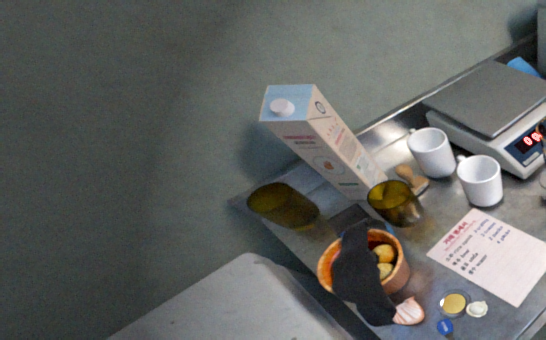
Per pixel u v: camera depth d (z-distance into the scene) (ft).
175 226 1.540
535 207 1.745
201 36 1.181
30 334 1.395
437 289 1.492
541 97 1.799
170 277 1.684
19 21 0.897
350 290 1.204
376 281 1.207
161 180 1.379
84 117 1.101
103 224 1.332
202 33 1.178
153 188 1.377
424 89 2.105
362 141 1.892
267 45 1.343
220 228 1.709
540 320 3.414
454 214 1.734
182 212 1.522
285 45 1.389
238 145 1.510
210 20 1.171
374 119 1.973
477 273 1.523
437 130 1.713
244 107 1.428
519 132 1.786
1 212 1.104
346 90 1.721
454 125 1.827
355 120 1.880
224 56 1.265
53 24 0.939
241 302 1.449
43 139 1.066
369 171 1.668
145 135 1.246
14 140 1.024
